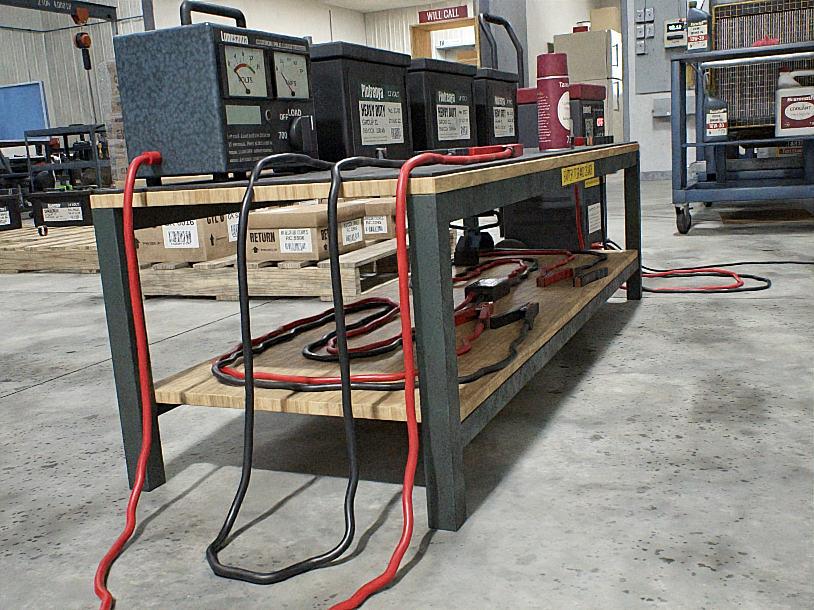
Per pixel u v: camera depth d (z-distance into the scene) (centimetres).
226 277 296.2
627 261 230.4
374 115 159.4
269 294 290.7
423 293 104.4
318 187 107.4
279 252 293.4
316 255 287.1
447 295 105.1
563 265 225.4
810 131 364.5
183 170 119.5
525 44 825.0
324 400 118.9
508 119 240.6
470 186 113.4
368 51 155.4
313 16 1257.8
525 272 211.9
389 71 166.1
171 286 306.2
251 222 295.3
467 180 111.4
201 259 306.4
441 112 192.4
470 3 1335.9
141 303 127.3
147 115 120.2
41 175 1154.9
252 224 295.2
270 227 292.2
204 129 116.8
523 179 136.5
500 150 150.6
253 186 111.5
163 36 116.5
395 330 160.8
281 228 291.1
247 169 121.9
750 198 371.0
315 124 139.4
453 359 107.3
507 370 130.3
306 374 133.5
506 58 776.0
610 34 948.8
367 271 329.2
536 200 280.8
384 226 337.9
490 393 122.7
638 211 244.2
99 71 1653.2
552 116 176.0
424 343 105.7
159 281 307.9
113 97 493.6
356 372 132.6
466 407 113.4
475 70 210.4
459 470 109.8
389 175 103.6
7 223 546.8
